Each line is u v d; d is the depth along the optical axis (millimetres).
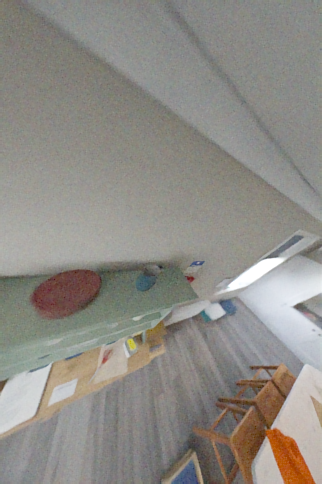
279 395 1150
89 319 398
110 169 340
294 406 965
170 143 347
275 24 161
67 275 456
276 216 887
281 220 964
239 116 314
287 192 707
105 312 433
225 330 2137
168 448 999
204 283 1411
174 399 1249
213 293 1971
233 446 829
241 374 1608
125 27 195
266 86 236
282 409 939
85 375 825
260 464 693
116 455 917
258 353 1927
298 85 219
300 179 571
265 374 1686
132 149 326
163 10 174
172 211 519
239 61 211
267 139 371
